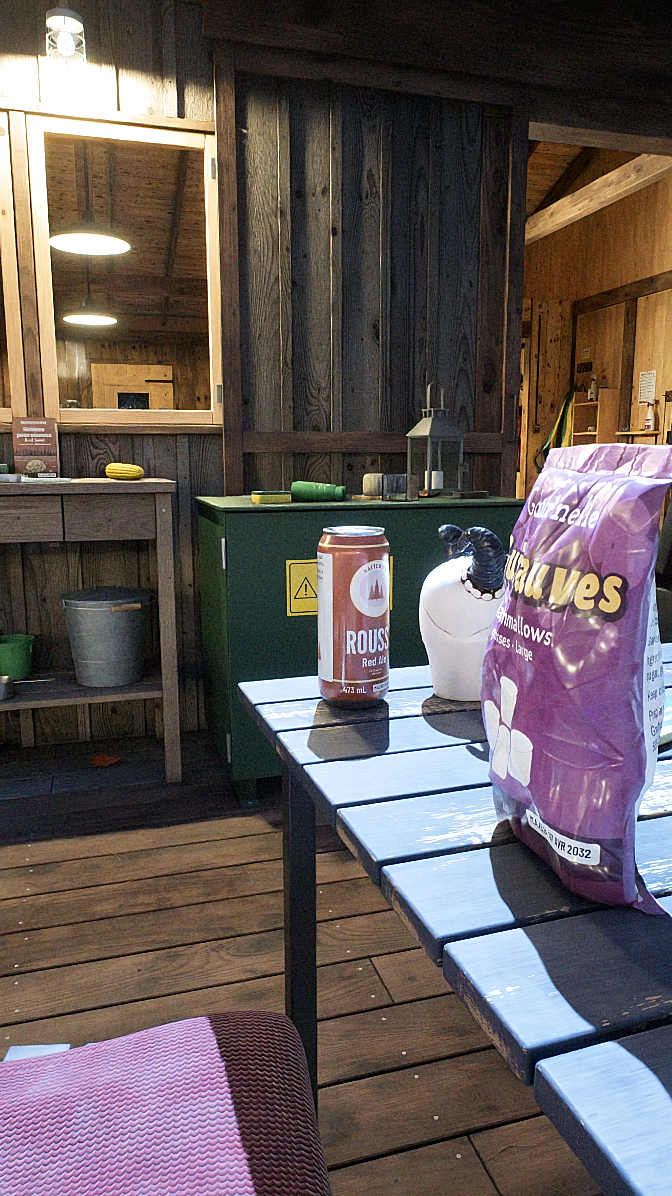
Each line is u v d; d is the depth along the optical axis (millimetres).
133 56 2436
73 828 2082
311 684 803
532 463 8051
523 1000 335
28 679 2451
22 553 2574
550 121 2837
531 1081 310
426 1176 1071
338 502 2244
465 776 570
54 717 2685
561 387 8008
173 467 2666
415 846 469
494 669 470
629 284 7079
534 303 7779
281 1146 543
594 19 2705
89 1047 653
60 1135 565
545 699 413
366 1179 1067
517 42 2642
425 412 2654
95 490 2159
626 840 400
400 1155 1104
